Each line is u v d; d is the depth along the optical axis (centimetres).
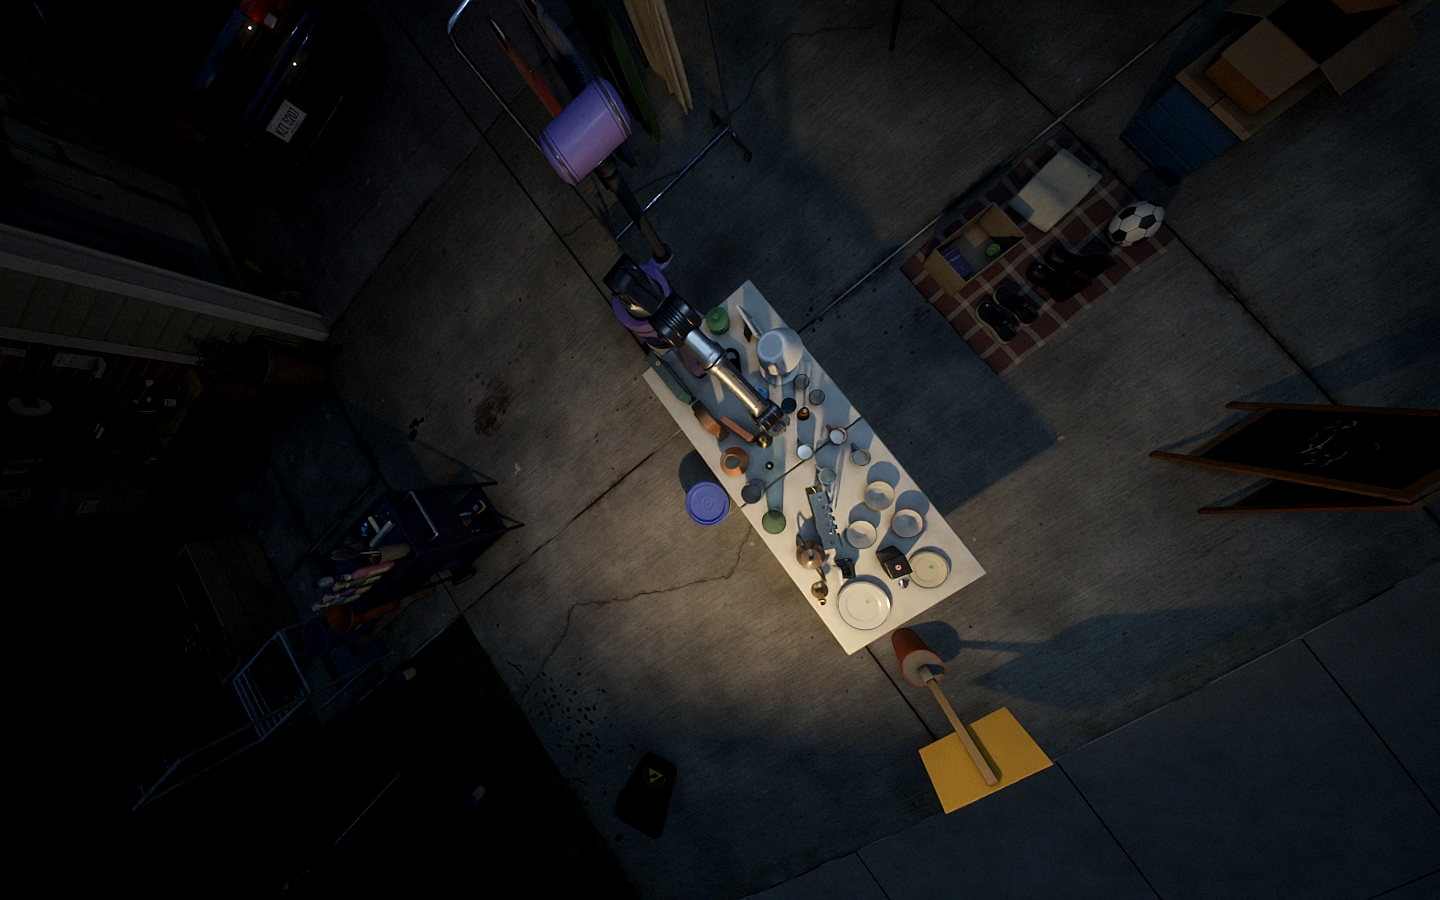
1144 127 182.8
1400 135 165.9
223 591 333.1
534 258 286.0
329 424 347.3
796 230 238.3
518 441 295.0
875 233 227.1
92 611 375.4
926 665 198.3
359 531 223.3
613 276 132.9
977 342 215.1
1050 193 195.0
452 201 303.6
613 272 133.0
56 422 235.4
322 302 344.8
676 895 275.9
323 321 345.2
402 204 316.9
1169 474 195.7
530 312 288.4
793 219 238.5
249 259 360.1
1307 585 182.3
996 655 219.1
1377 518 174.3
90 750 326.8
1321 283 176.6
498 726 310.3
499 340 296.3
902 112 220.8
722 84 203.9
